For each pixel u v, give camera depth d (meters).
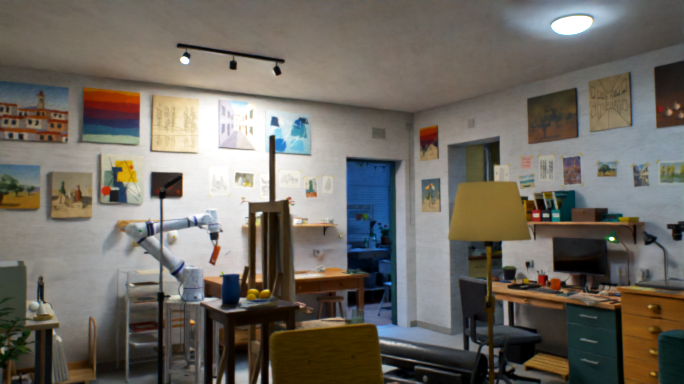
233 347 2.866
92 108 5.141
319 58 4.669
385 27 3.915
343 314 5.909
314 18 3.725
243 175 5.904
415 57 4.664
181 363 4.818
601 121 4.897
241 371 5.049
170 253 4.830
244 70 5.031
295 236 6.193
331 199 6.460
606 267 4.674
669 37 4.195
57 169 4.981
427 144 6.895
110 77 5.241
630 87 4.689
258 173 5.997
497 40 4.229
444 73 5.198
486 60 4.774
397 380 3.882
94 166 5.143
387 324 7.172
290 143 6.196
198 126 5.657
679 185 4.341
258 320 2.958
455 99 6.370
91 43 4.218
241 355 5.632
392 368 5.104
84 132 5.096
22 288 2.927
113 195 5.200
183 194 5.562
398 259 7.121
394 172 7.204
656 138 4.501
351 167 9.495
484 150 7.364
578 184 5.099
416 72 5.153
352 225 9.468
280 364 2.512
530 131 5.553
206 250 5.656
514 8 3.576
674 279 4.205
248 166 5.940
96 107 5.159
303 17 3.704
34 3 3.426
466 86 5.731
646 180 4.562
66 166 5.020
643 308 3.828
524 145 5.636
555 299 4.414
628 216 4.688
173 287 4.993
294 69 5.011
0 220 4.735
